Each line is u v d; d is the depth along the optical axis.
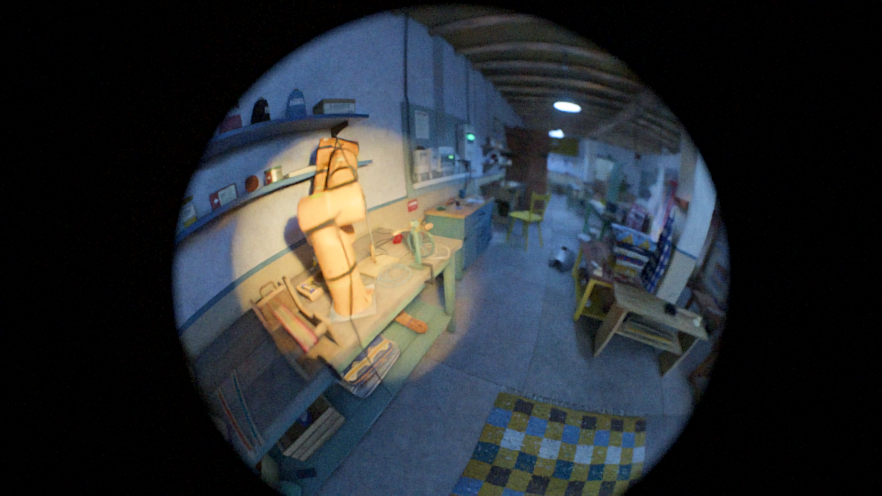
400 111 1.188
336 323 0.635
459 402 1.096
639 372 1.029
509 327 1.615
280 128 0.474
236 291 0.586
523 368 1.277
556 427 0.870
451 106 1.728
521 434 0.875
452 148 1.905
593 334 1.454
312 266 0.987
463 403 1.089
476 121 2.365
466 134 1.962
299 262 0.923
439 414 1.028
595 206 2.656
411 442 0.867
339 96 0.720
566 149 6.343
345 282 0.607
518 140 3.623
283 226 0.777
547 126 5.660
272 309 0.501
